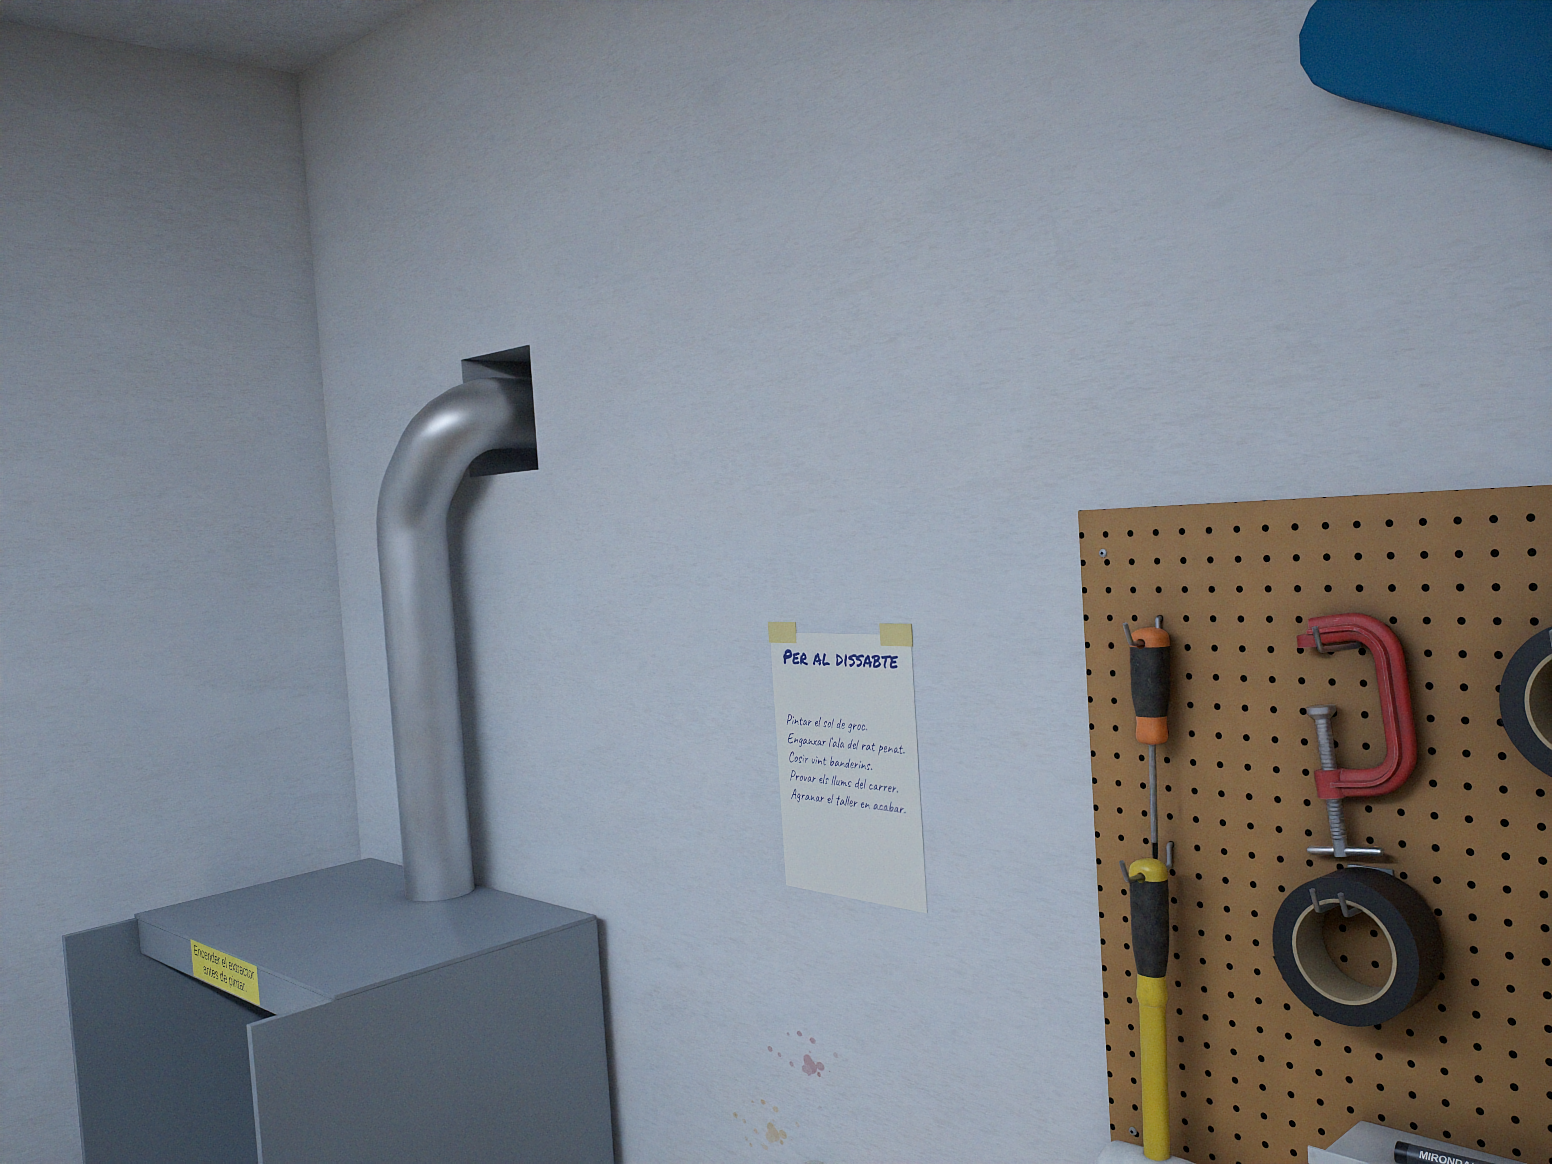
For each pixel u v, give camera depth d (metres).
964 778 1.457
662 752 1.799
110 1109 2.022
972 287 1.398
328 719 2.348
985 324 1.391
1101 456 1.311
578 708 1.918
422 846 2.017
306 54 2.227
